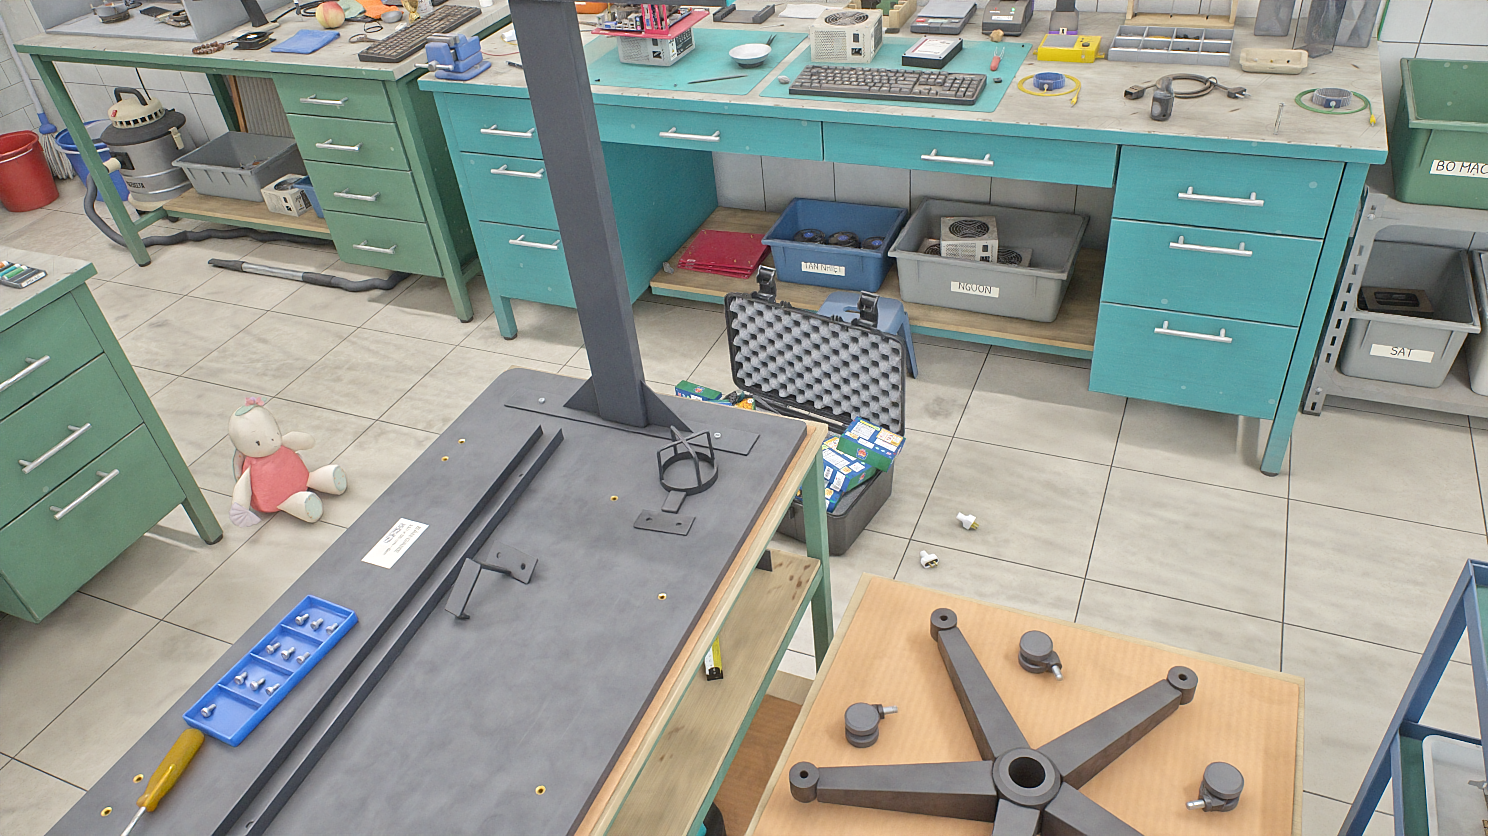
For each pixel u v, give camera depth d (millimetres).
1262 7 2454
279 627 1368
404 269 3379
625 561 1424
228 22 3332
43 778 2157
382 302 3591
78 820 1179
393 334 3418
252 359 3376
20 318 2107
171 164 4172
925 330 2906
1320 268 2182
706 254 3236
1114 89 2321
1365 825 1580
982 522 2493
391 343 3375
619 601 1367
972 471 2638
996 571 2366
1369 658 2093
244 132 4125
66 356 2223
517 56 2877
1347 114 2113
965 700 1539
